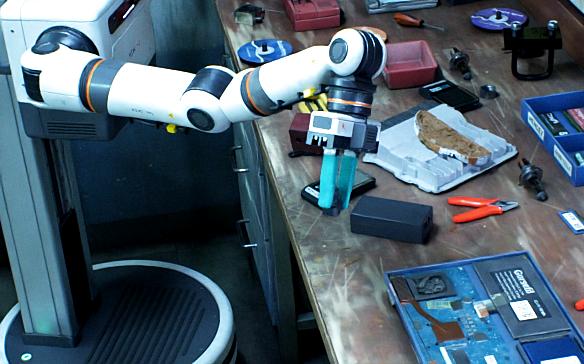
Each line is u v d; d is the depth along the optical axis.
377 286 1.851
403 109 2.353
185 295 2.702
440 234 1.964
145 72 1.942
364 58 1.654
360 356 1.708
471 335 1.707
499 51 2.551
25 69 2.021
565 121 2.257
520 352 1.663
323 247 1.953
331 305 1.816
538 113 2.290
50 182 2.422
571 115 2.262
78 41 2.082
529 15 2.701
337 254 1.933
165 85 1.921
